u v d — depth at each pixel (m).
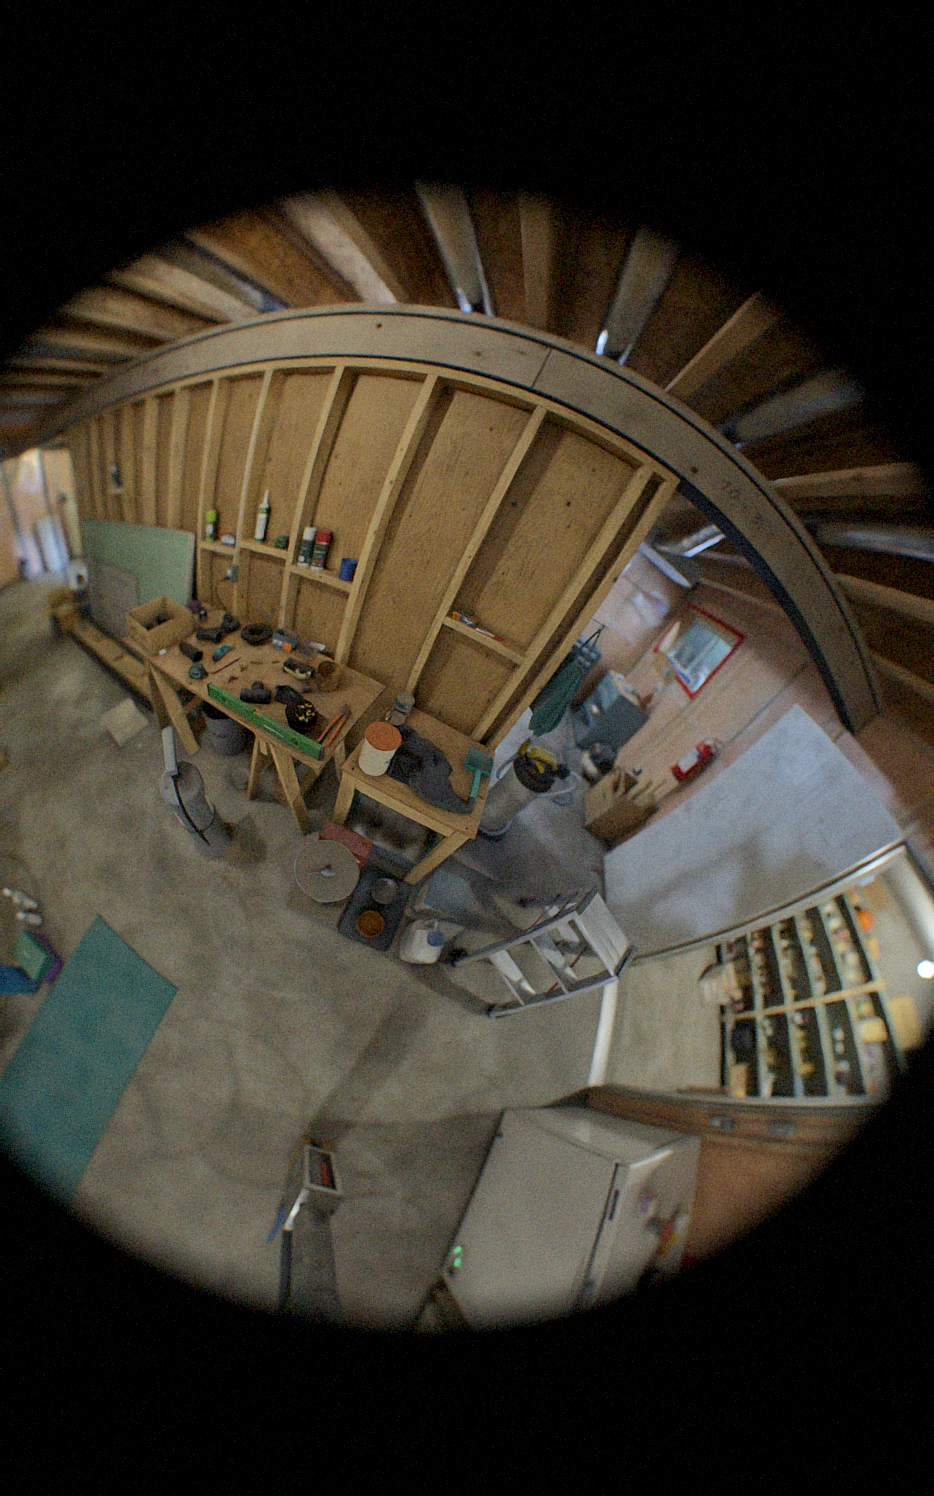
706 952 1.897
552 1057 1.071
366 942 1.325
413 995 1.208
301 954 1.170
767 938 1.464
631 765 2.659
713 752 1.565
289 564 1.142
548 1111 0.754
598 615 3.062
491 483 0.762
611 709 2.729
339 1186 0.289
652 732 2.478
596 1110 0.740
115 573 1.310
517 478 0.718
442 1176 0.485
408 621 1.287
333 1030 0.965
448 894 1.384
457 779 1.259
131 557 1.204
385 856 1.652
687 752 1.871
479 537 0.867
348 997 1.106
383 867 1.636
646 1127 0.414
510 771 1.732
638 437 0.395
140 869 1.033
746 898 0.837
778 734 0.912
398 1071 0.898
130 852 1.049
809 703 0.761
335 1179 0.318
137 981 0.695
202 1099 0.480
